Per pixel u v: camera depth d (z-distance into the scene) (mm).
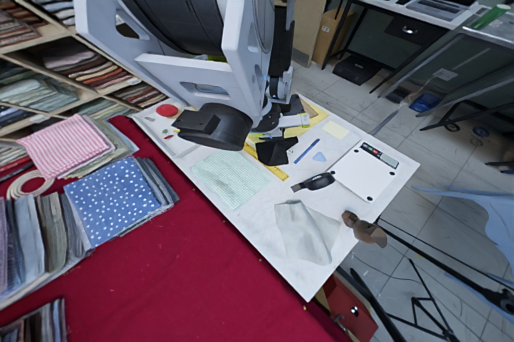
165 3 54
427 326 730
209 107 100
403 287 796
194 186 356
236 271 271
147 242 289
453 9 776
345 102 1406
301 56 1521
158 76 80
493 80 1058
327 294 574
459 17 773
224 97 96
